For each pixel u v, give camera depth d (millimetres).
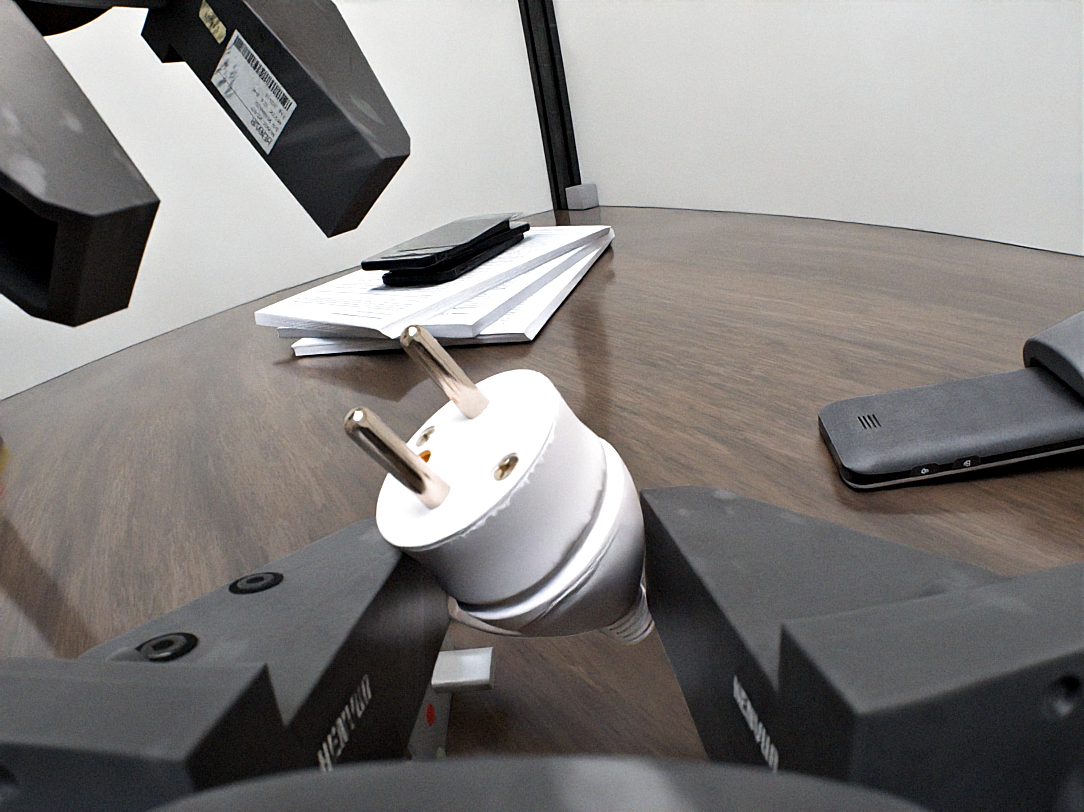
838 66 506
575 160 904
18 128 57
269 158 120
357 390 368
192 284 675
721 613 59
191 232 655
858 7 458
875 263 434
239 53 110
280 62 107
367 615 68
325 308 462
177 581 216
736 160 666
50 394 535
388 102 122
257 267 717
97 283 72
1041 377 196
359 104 113
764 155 631
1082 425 168
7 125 56
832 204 586
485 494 78
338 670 57
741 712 53
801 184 607
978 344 281
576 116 866
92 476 323
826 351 305
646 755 128
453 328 392
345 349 439
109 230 65
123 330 640
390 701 72
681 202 770
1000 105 396
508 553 81
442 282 465
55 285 67
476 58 794
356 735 58
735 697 54
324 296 506
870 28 459
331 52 116
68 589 219
